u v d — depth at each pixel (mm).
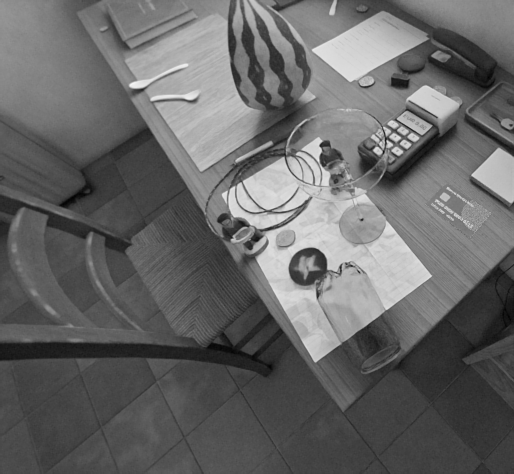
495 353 644
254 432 993
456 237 429
